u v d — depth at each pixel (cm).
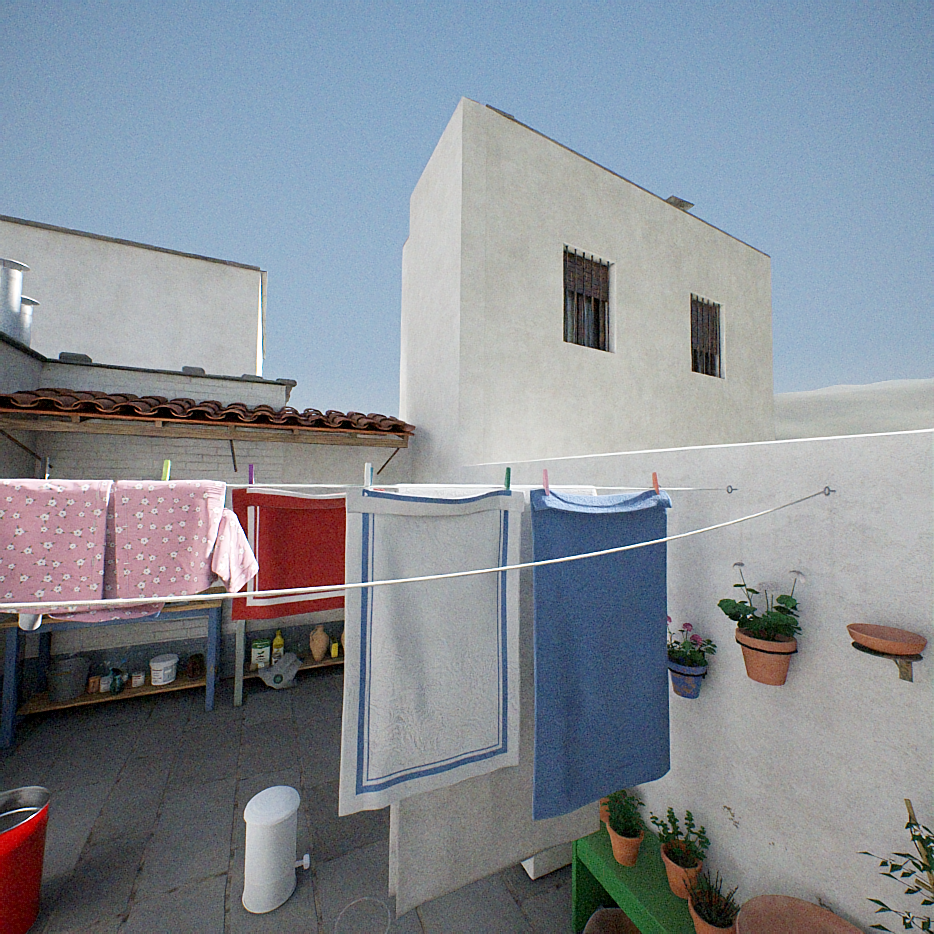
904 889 109.7
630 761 126.6
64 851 214.7
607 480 209.2
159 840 222.0
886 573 114.9
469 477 349.7
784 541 137.3
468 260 383.8
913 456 110.8
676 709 171.0
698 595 163.5
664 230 526.2
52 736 310.1
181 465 394.9
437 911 186.9
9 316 324.9
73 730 317.9
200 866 207.3
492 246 396.0
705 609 160.8
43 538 72.2
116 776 269.3
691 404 541.8
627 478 197.7
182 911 185.6
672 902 147.5
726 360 585.1
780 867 135.9
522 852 139.7
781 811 136.0
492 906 189.3
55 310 673.8
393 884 128.2
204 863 209.0
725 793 152.5
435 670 103.0
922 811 107.2
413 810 125.4
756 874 142.2
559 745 115.4
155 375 389.3
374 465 470.4
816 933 116.5
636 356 492.1
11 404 295.4
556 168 439.5
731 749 150.8
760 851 141.4
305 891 195.4
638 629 130.8
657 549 134.0
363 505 96.5
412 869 124.0
